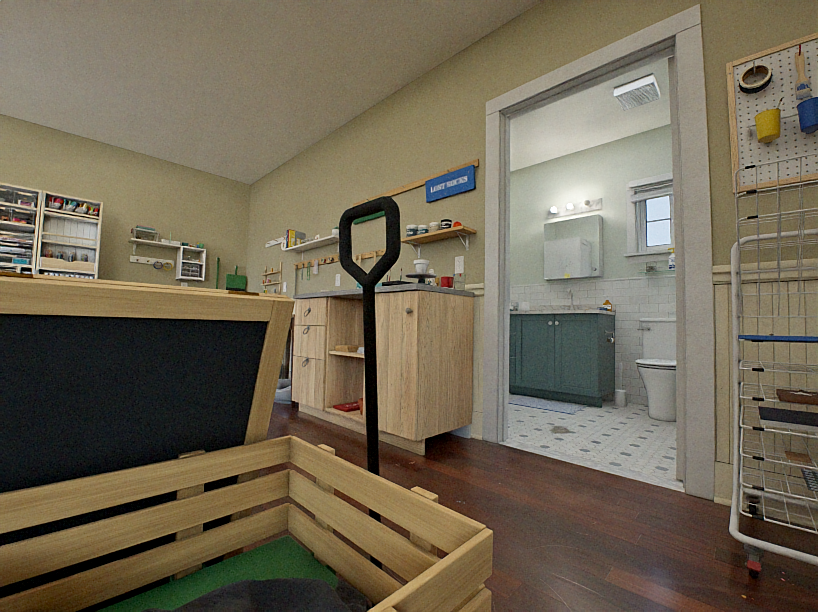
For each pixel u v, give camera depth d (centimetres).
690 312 148.0
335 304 250.3
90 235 339.6
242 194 487.0
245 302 58.3
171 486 56.4
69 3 207.4
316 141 373.8
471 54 237.8
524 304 369.5
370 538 53.0
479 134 230.2
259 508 128.0
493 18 217.1
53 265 312.8
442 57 251.3
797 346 126.0
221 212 467.1
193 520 58.5
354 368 261.0
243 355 61.7
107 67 263.8
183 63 260.3
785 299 128.9
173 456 58.9
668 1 159.1
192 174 442.7
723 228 142.8
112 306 46.3
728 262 141.2
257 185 478.3
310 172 380.1
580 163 376.7
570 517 126.6
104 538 50.1
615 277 347.9
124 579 51.6
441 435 222.2
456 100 245.0
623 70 177.9
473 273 228.0
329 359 245.9
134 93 295.5
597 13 181.4
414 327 186.8
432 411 192.9
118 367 49.5
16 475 45.2
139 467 53.6
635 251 335.7
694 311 147.0
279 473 69.6
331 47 244.1
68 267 320.1
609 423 257.9
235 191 480.3
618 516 127.4
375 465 56.7
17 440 44.2
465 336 216.0
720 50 145.3
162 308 50.4
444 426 200.0
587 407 311.0
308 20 221.7
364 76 273.0
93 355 47.1
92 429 49.7
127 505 56.3
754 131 135.2
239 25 225.9
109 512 54.7
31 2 205.7
